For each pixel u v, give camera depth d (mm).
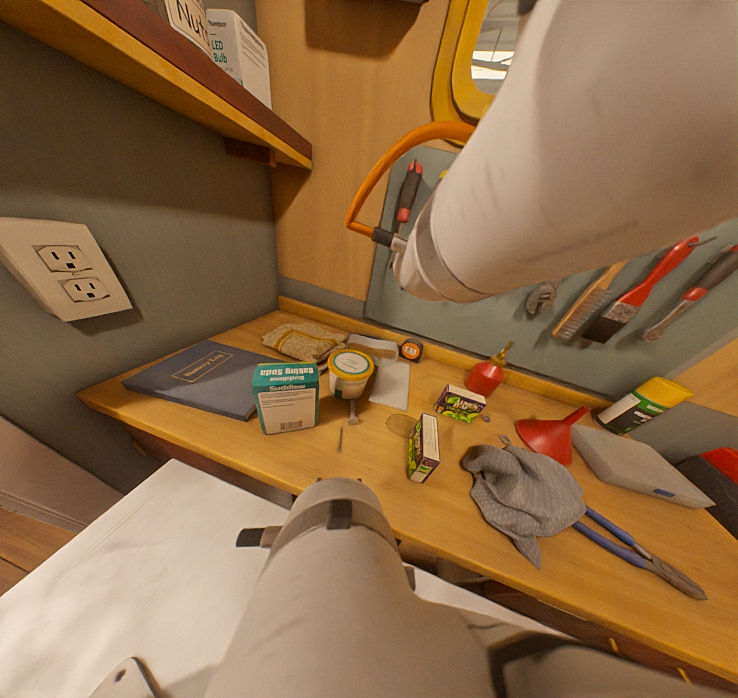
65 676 150
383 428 368
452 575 425
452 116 358
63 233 228
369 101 380
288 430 317
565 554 265
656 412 454
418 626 61
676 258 354
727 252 342
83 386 304
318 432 331
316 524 93
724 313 400
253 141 348
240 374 376
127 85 250
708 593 265
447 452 356
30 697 142
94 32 162
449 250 94
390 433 362
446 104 352
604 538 281
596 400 563
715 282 353
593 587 243
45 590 177
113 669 156
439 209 92
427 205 107
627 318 415
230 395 332
